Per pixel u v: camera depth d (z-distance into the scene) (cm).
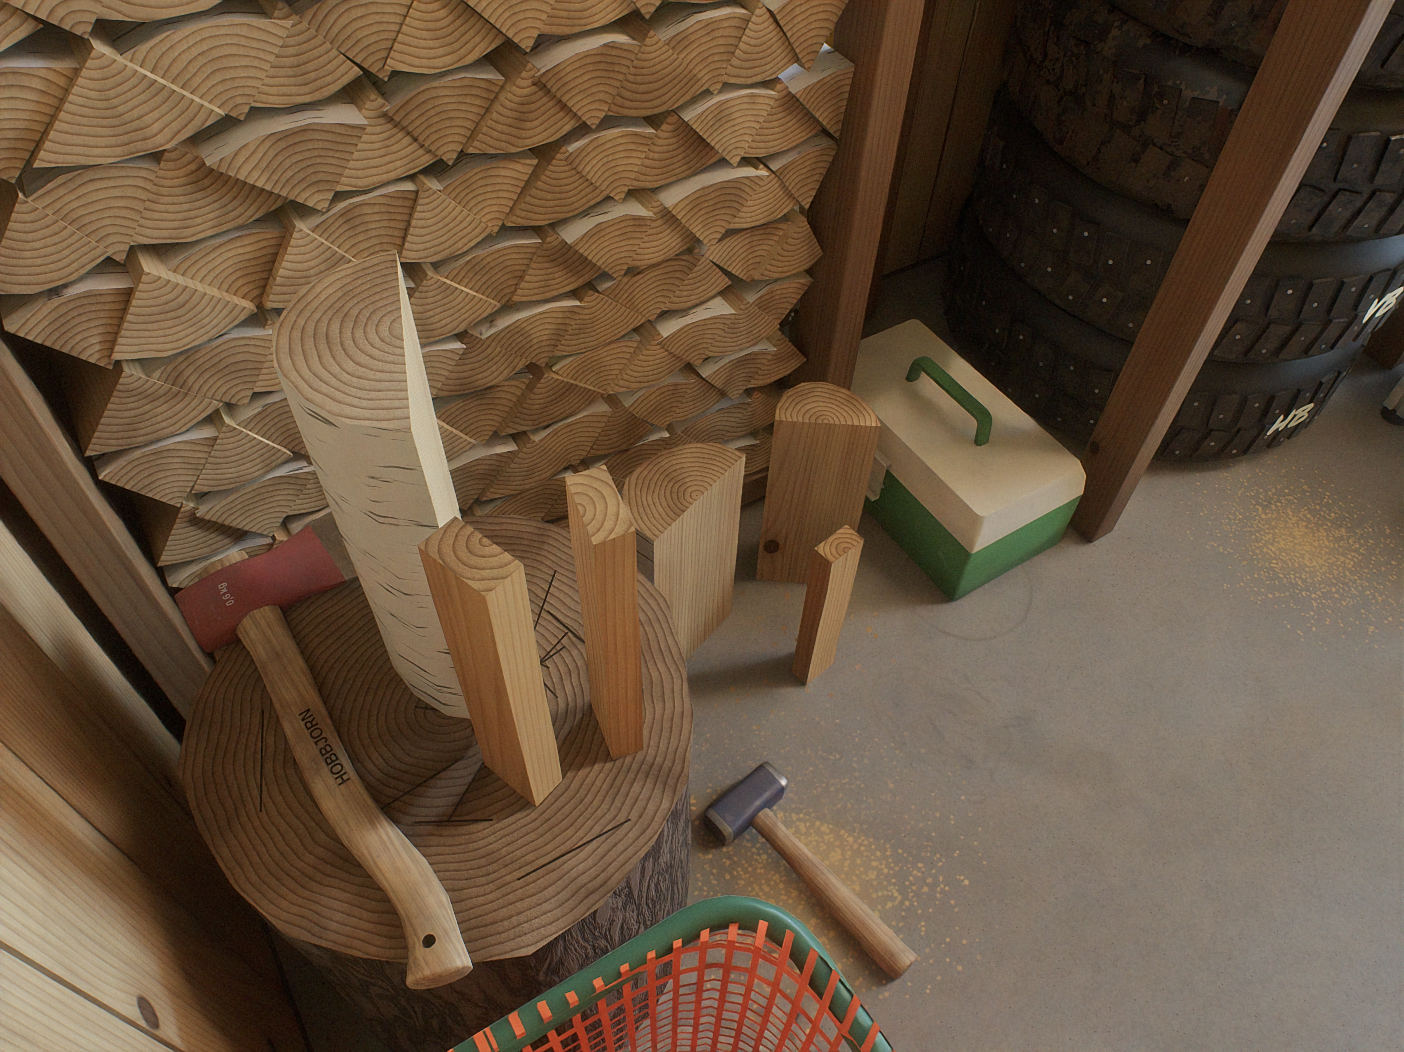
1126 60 113.4
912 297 173.5
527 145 81.6
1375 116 105.4
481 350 94.2
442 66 73.6
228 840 66.9
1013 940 105.6
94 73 60.9
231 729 72.1
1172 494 146.6
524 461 107.1
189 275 74.4
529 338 96.3
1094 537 139.0
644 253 96.6
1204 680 126.6
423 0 69.7
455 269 86.8
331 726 70.6
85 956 52.6
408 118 75.2
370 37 69.8
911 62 93.6
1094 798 116.1
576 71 79.3
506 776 69.1
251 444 86.4
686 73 84.8
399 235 81.5
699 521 106.6
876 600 132.8
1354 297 124.8
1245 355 130.9
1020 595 134.1
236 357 80.4
